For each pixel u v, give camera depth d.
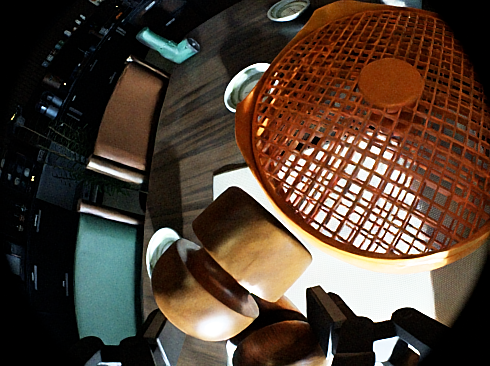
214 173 0.344
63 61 2.370
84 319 0.307
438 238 0.157
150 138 0.579
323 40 0.248
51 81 1.932
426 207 0.175
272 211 0.272
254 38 0.415
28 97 1.837
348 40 0.222
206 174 0.353
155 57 2.940
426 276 0.152
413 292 0.154
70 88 2.129
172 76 0.553
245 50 0.415
